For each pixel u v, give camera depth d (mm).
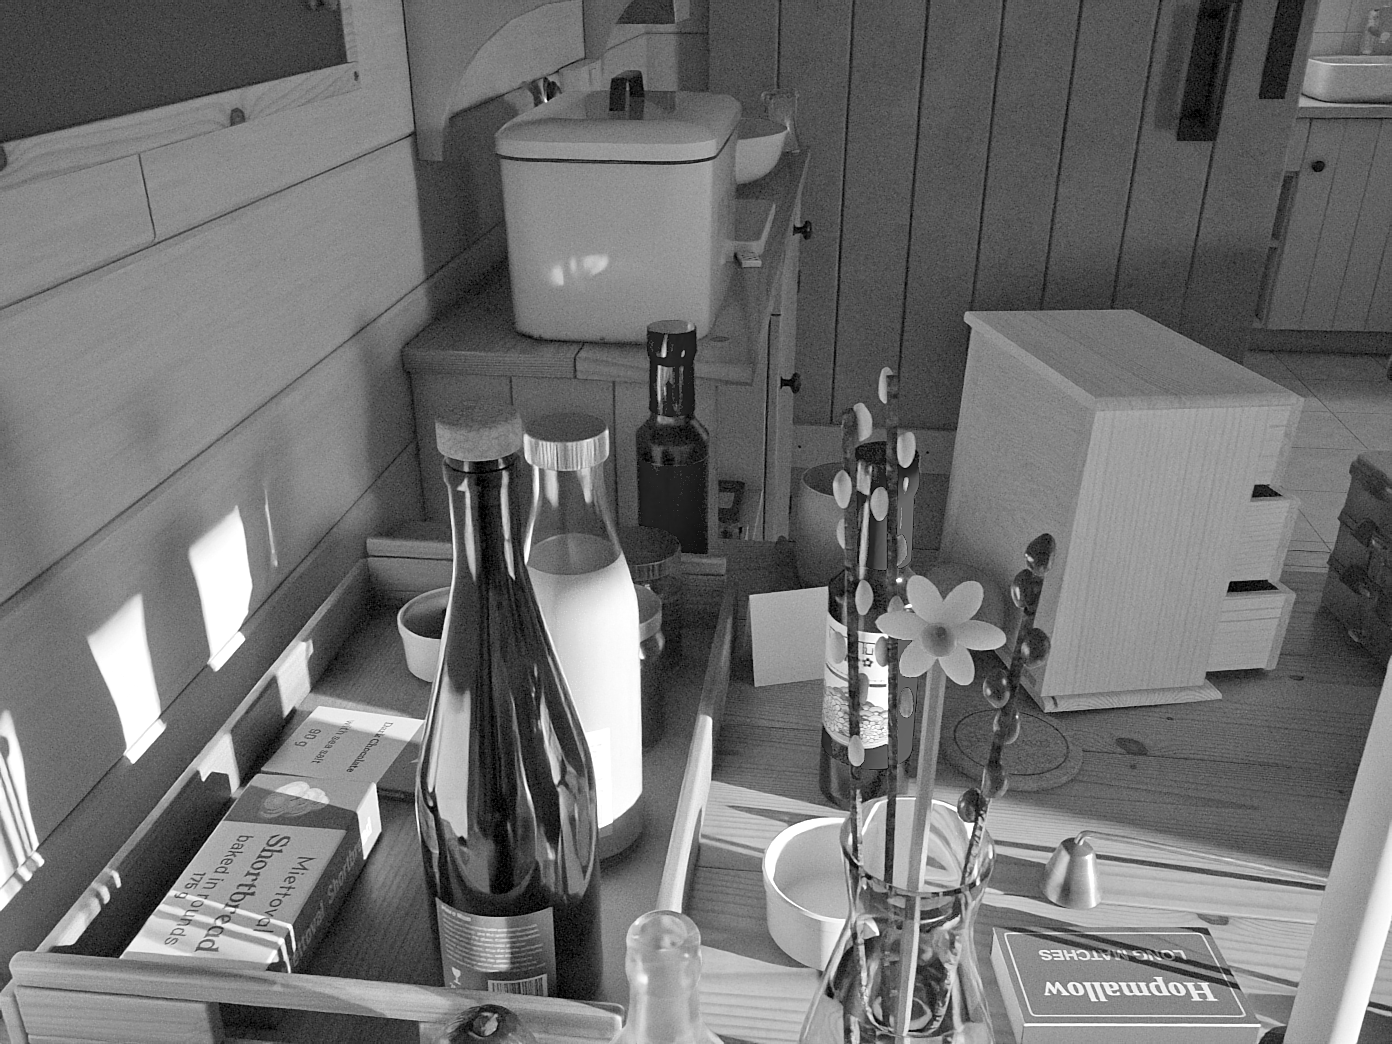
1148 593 867
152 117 728
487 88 1423
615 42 2150
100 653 729
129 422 746
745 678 932
